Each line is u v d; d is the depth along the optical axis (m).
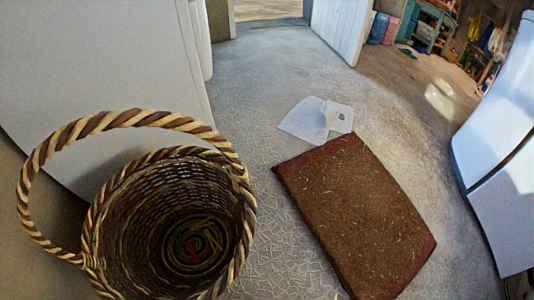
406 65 1.273
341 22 1.021
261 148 0.654
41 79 0.132
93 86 0.220
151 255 0.398
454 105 0.949
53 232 0.241
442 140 0.691
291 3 2.992
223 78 0.945
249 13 2.123
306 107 0.788
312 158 0.610
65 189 0.361
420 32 1.762
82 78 0.195
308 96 0.839
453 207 0.463
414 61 1.414
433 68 1.428
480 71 1.699
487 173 0.360
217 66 1.040
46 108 0.170
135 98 0.292
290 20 1.840
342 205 0.507
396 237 0.428
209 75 0.456
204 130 0.189
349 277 0.377
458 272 0.296
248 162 0.619
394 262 0.381
